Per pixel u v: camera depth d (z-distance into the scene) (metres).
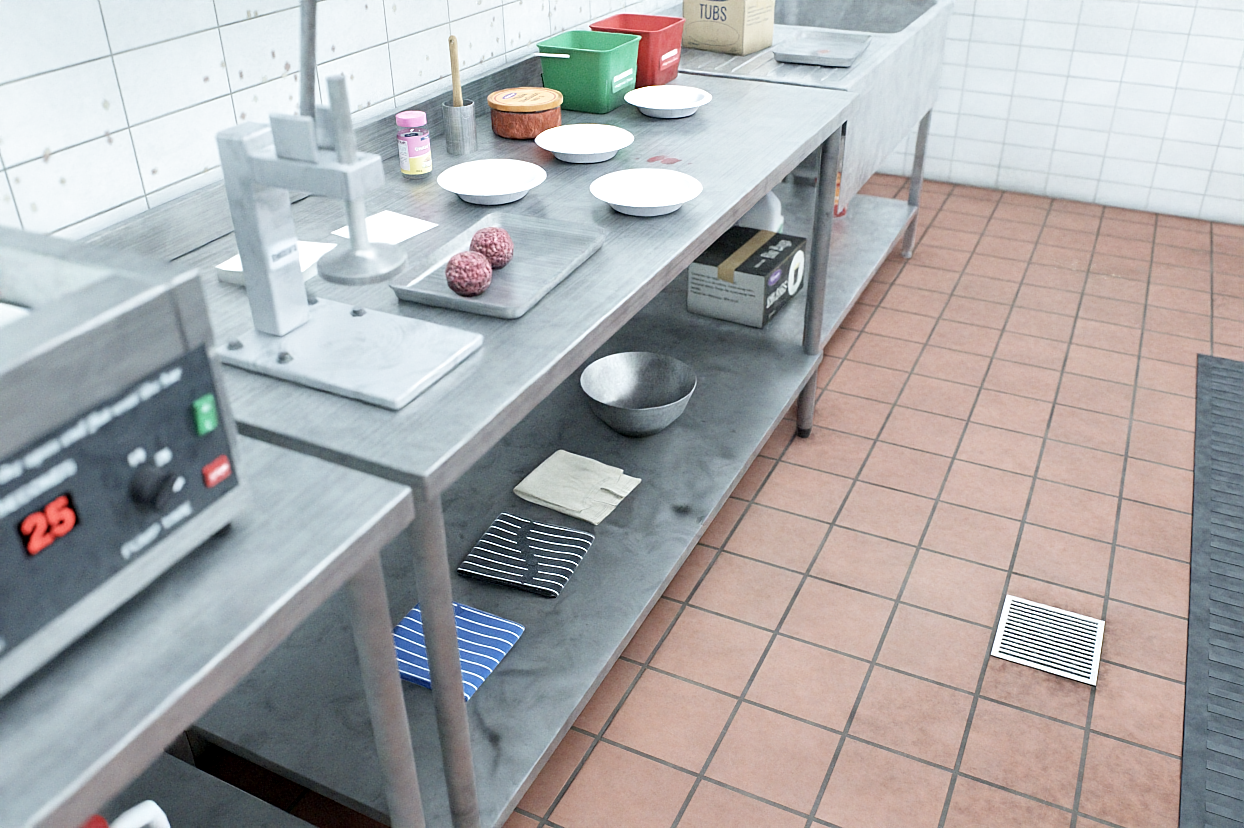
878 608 2.203
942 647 2.101
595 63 2.135
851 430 2.806
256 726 1.618
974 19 4.164
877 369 3.094
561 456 2.236
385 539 1.020
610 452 2.273
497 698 1.666
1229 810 1.743
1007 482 2.591
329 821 1.761
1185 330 3.294
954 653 2.086
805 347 2.645
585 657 1.742
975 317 3.385
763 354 2.652
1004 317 3.384
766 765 1.854
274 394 1.204
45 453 0.764
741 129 2.097
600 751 1.886
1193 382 3.009
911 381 3.030
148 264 0.869
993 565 2.318
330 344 1.275
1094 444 2.733
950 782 1.815
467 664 1.714
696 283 2.918
